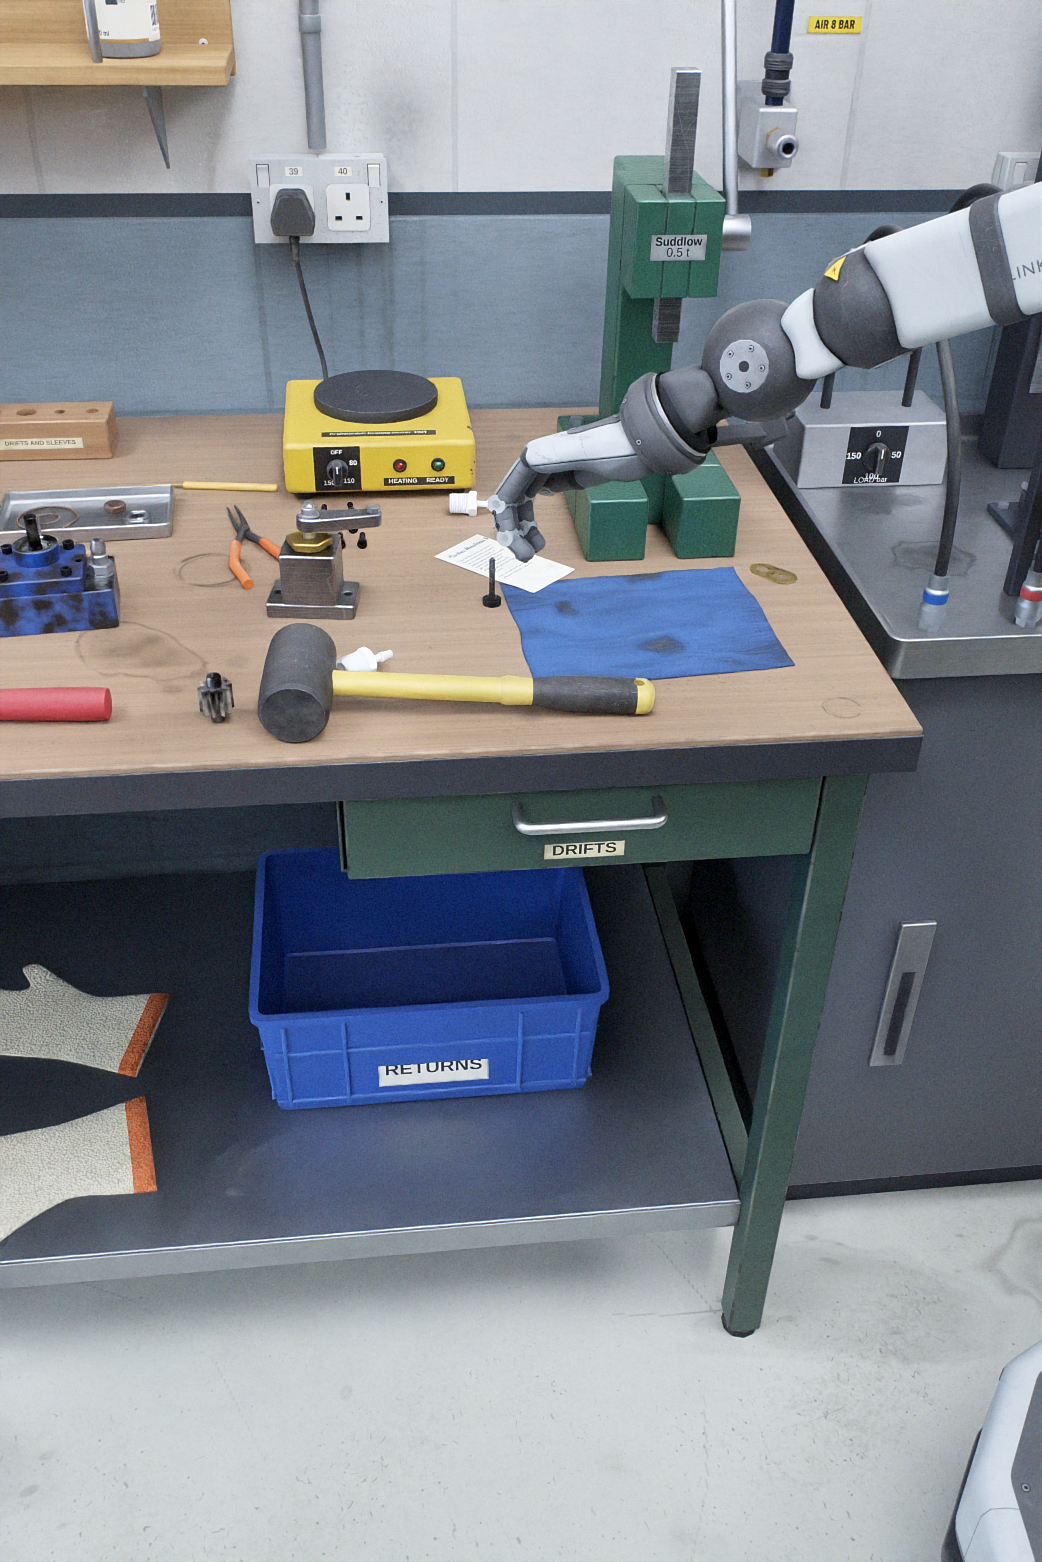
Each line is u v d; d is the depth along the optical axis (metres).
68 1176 1.589
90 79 1.329
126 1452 1.561
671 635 1.264
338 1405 1.612
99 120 1.496
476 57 1.503
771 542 1.429
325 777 1.104
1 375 1.637
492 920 1.911
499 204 1.592
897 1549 1.493
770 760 1.146
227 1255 1.534
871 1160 1.767
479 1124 1.673
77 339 1.623
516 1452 1.571
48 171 1.519
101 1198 1.574
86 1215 1.555
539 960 1.903
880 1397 1.634
